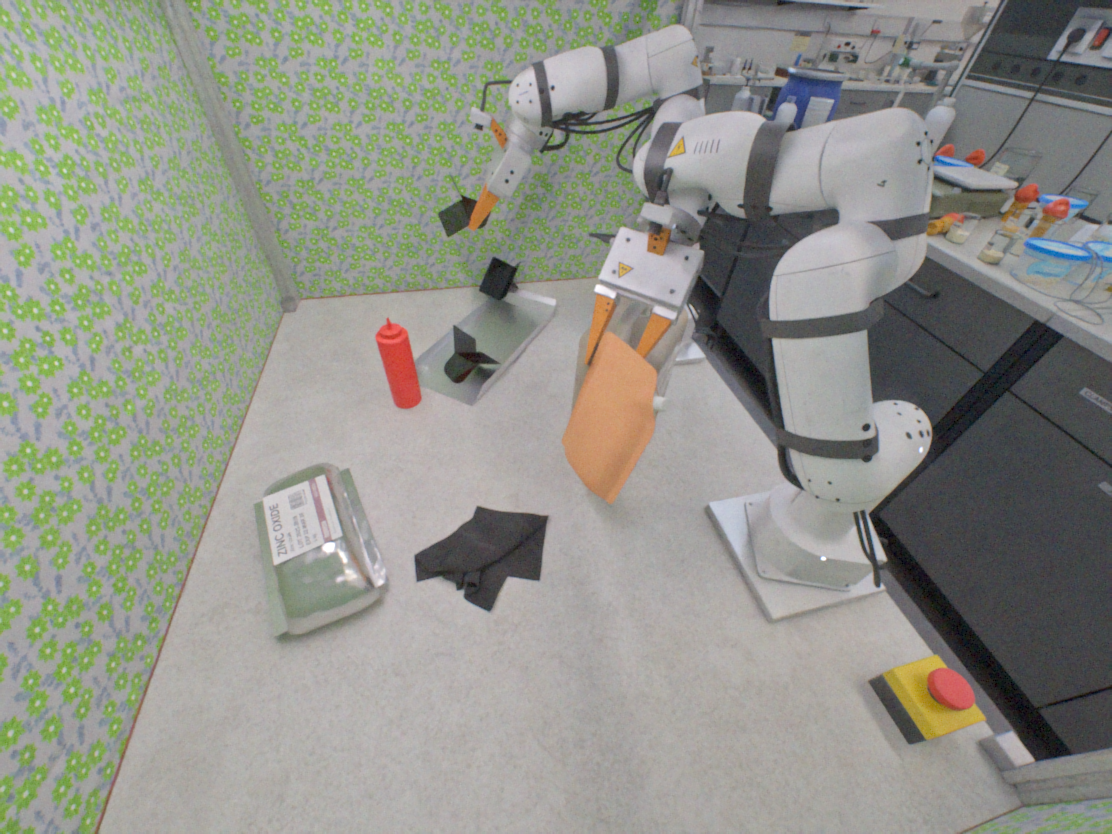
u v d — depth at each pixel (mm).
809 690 526
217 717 480
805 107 1863
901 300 1293
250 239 923
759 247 547
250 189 892
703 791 454
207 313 724
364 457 753
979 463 1128
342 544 550
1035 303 958
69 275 463
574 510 695
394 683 513
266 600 574
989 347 1080
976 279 1068
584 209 1111
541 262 1186
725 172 451
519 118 733
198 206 735
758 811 444
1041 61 1435
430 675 521
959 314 1140
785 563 597
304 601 517
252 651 529
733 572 631
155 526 544
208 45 752
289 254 1025
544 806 440
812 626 581
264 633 545
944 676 471
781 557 597
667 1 855
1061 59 1382
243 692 498
